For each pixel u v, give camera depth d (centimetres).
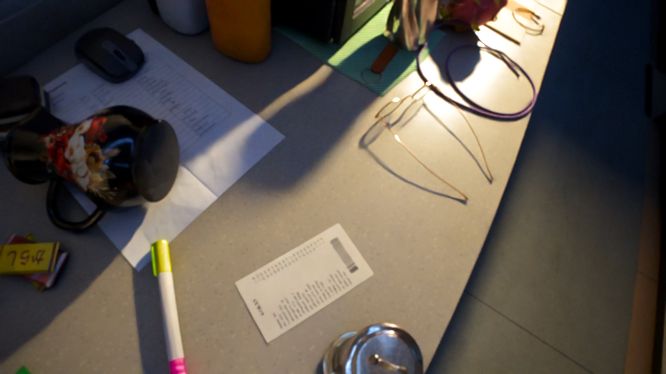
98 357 26.5
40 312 27.5
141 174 27.2
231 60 44.1
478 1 46.7
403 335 20.9
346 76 44.6
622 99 172.6
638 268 122.2
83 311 28.1
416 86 45.2
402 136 40.8
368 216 35.4
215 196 34.7
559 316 110.1
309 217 34.7
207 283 30.6
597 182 140.9
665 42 207.8
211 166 36.2
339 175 37.4
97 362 26.3
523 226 126.0
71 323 27.5
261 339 28.8
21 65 40.8
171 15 43.3
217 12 38.2
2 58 38.3
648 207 137.7
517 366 101.1
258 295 30.6
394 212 35.9
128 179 26.8
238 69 43.4
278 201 35.2
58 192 33.1
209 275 31.0
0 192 32.3
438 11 54.8
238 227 33.5
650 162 151.6
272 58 44.9
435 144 40.8
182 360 26.5
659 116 163.7
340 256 33.1
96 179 25.9
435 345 29.9
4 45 37.7
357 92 43.5
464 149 40.9
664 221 133.1
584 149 149.6
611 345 106.5
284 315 30.0
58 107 38.0
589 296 114.6
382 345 20.3
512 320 108.3
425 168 39.0
